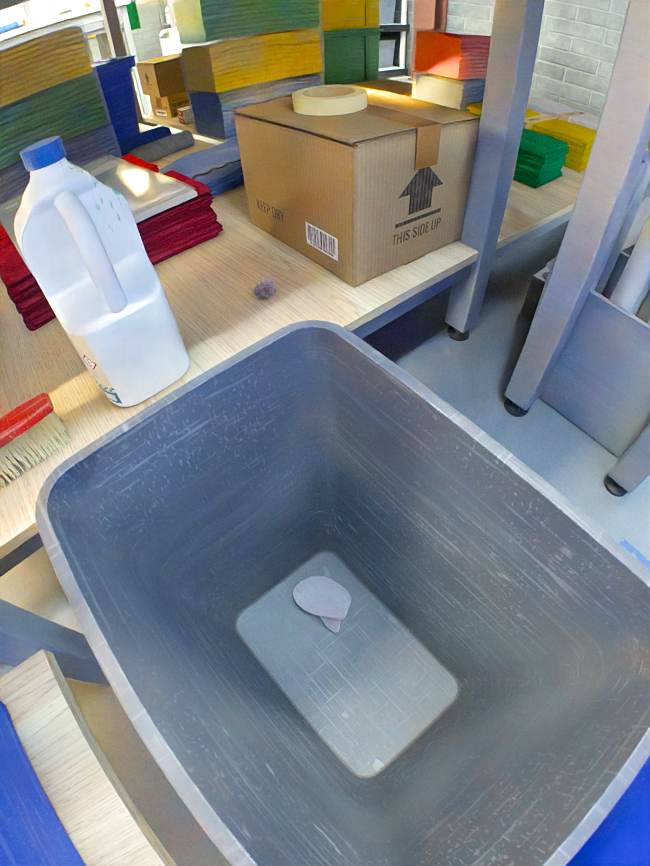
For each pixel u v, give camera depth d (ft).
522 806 0.592
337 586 1.857
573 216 1.467
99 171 2.522
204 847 1.248
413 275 2.087
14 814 0.629
